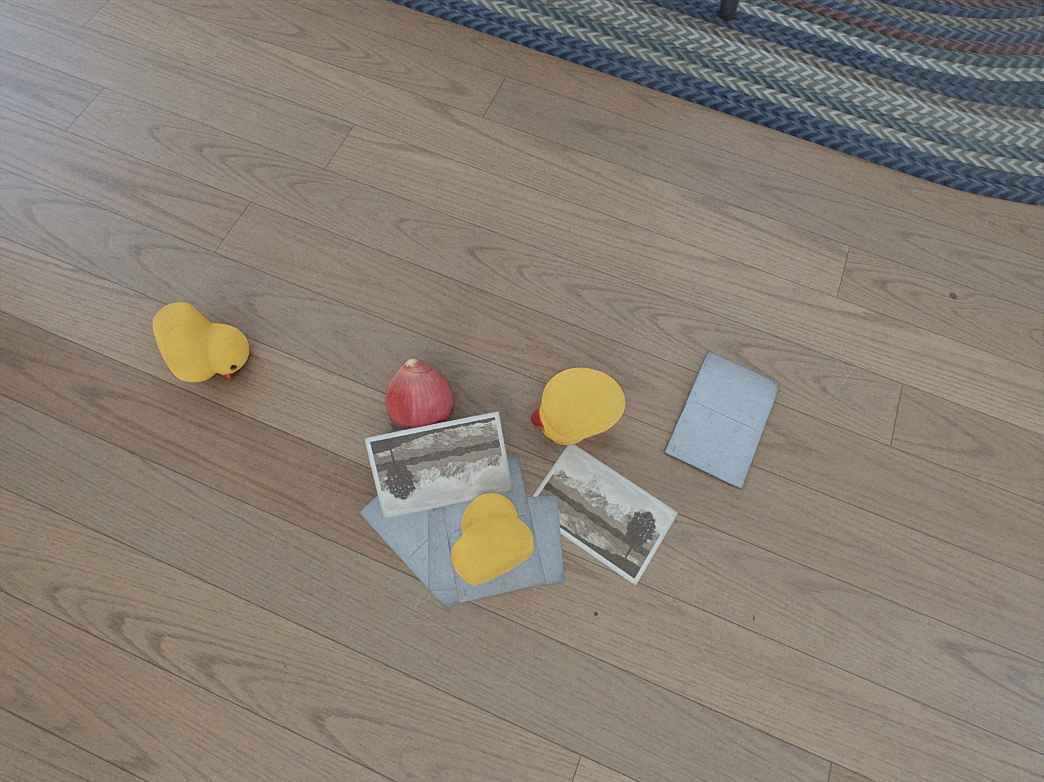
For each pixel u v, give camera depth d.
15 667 0.556
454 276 0.722
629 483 0.639
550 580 0.601
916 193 0.792
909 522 0.635
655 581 0.604
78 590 0.582
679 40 0.868
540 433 0.655
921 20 0.904
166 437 0.639
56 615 0.573
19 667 0.557
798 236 0.760
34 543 0.596
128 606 0.579
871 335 0.713
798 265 0.745
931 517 0.638
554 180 0.778
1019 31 0.902
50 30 0.839
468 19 0.867
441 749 0.545
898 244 0.762
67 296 0.694
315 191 0.758
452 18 0.870
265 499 0.619
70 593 0.581
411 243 0.736
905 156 0.808
